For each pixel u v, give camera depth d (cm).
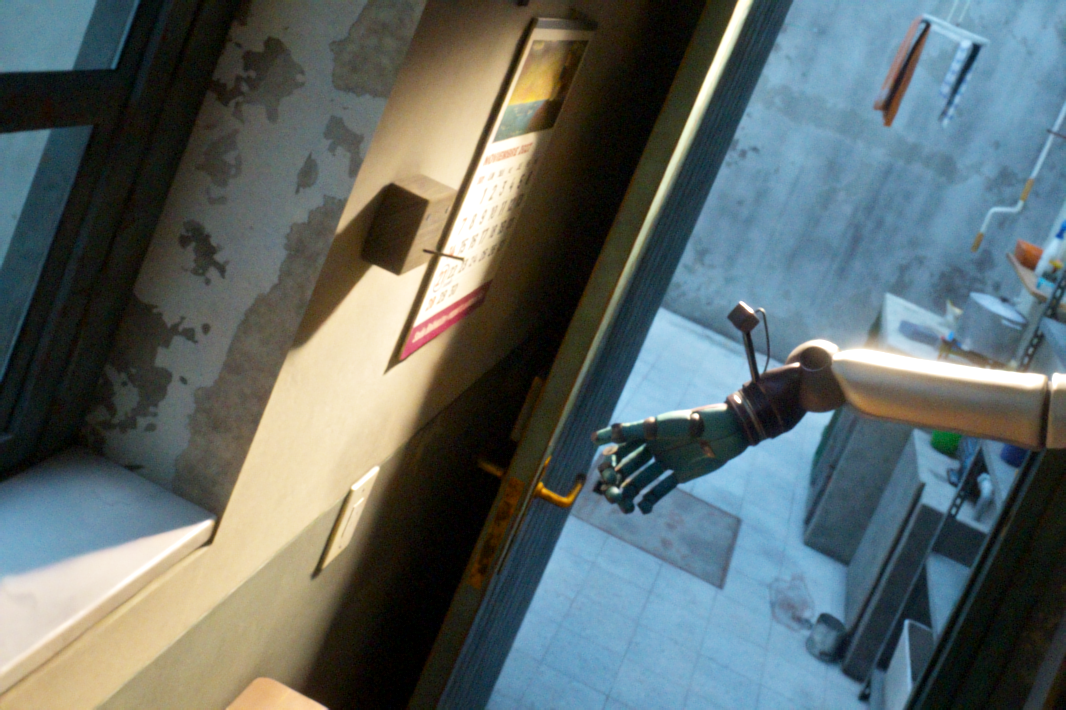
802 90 653.6
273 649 143.1
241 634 128.1
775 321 664.2
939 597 327.6
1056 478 263.2
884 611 368.7
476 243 150.8
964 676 268.2
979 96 638.7
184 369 107.7
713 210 665.8
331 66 103.6
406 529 188.8
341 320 116.1
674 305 672.9
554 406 180.0
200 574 108.7
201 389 107.6
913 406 120.4
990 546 271.5
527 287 200.3
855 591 407.7
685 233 255.0
